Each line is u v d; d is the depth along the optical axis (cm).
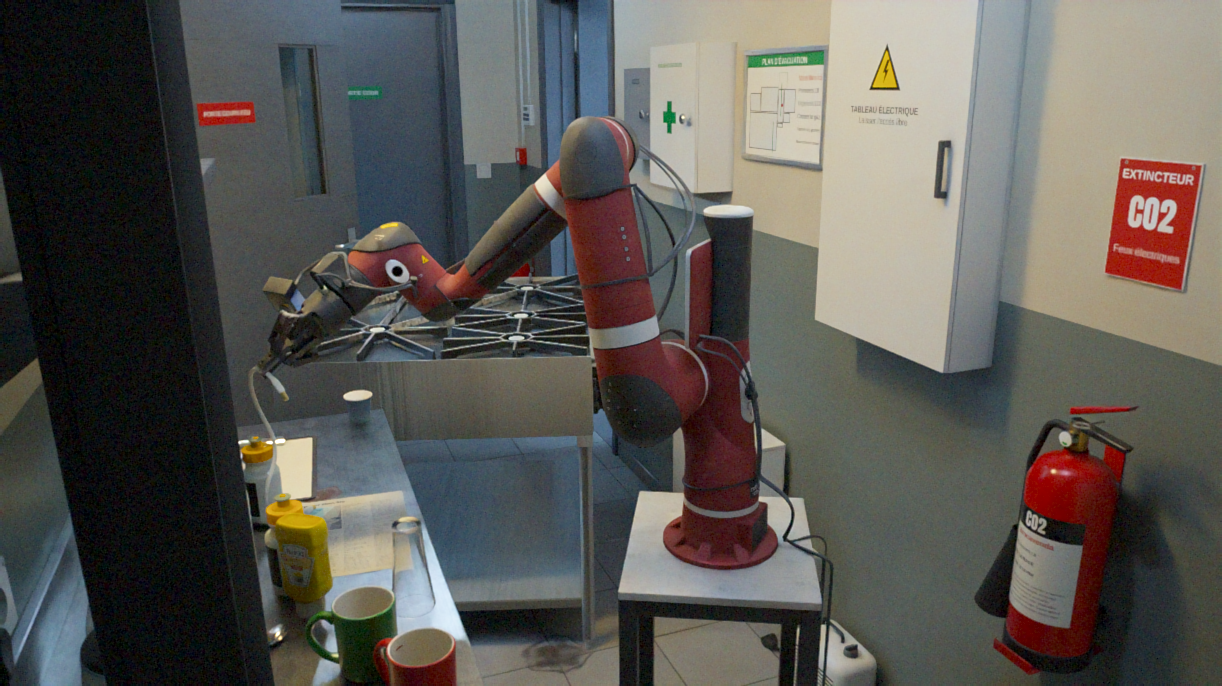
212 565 46.6
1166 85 137.7
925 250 176.8
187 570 46.2
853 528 233.4
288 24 312.6
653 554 158.2
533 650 264.4
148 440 43.8
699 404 148.8
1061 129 157.5
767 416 270.3
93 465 43.2
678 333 144.4
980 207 168.4
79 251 40.6
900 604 217.6
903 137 179.2
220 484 46.0
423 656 107.2
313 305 146.4
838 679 220.7
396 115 491.6
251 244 308.1
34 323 41.0
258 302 313.9
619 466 392.1
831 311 210.2
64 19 38.0
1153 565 149.4
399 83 487.7
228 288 300.8
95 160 39.8
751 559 154.1
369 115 486.6
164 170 40.9
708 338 143.1
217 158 290.7
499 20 486.9
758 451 152.7
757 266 266.0
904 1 174.2
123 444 43.4
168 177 41.1
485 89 494.1
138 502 44.4
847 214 200.0
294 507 127.9
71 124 39.1
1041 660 154.9
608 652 263.1
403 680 99.8
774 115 246.5
